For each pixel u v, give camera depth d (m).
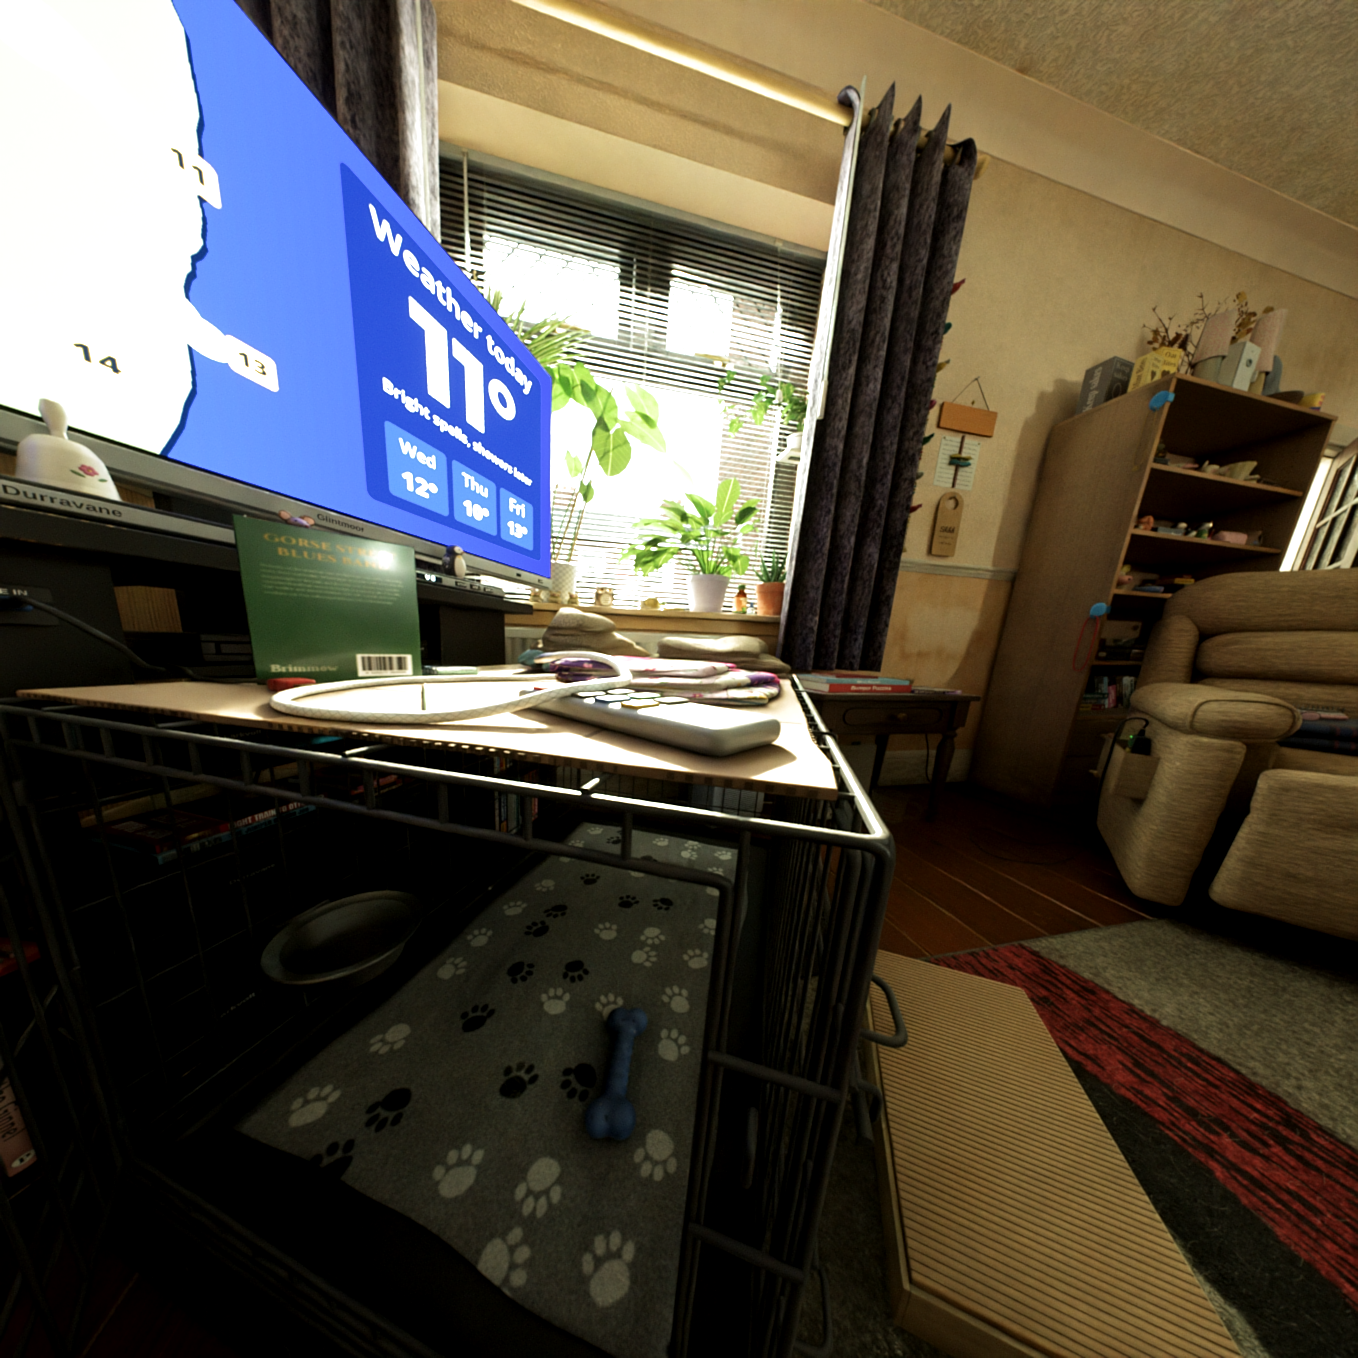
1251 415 1.332
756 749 0.195
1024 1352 0.286
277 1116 0.435
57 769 0.349
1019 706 1.547
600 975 0.636
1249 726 0.706
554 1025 0.550
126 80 0.360
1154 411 1.201
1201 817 0.756
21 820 0.283
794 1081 0.140
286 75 0.461
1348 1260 0.365
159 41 0.374
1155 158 1.273
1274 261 1.524
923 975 0.612
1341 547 1.612
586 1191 0.384
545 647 0.755
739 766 0.165
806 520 1.260
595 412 1.147
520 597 1.383
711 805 1.120
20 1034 0.449
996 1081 0.462
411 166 0.827
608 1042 0.529
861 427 1.163
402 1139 0.419
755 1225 0.330
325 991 0.437
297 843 0.557
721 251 1.249
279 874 0.532
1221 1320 0.329
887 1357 0.306
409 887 0.744
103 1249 0.349
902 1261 0.327
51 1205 0.270
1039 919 0.837
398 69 0.786
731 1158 0.415
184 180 0.399
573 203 1.142
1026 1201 0.361
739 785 0.152
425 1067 0.490
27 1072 0.436
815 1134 0.189
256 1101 0.451
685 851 1.031
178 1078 0.436
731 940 0.140
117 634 0.372
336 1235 0.352
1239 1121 0.473
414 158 0.832
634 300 1.267
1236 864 0.730
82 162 0.344
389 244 0.590
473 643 0.803
